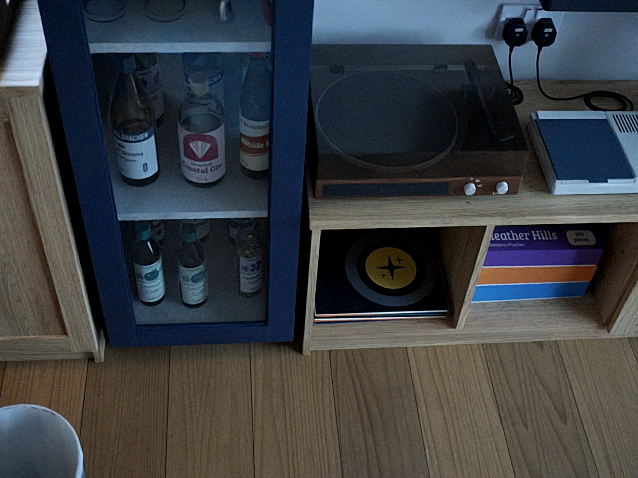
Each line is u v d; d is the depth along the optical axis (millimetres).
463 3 1760
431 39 1821
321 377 1908
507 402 1893
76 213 1619
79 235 1646
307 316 1836
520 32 1782
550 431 1850
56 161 1445
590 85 1900
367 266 1985
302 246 1870
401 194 1591
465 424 1850
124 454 1753
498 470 1781
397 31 1798
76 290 1672
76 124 1373
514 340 2000
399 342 1963
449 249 1962
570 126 1715
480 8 1773
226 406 1844
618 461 1811
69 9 1215
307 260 1749
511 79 1849
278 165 1481
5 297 1681
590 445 1833
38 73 1304
